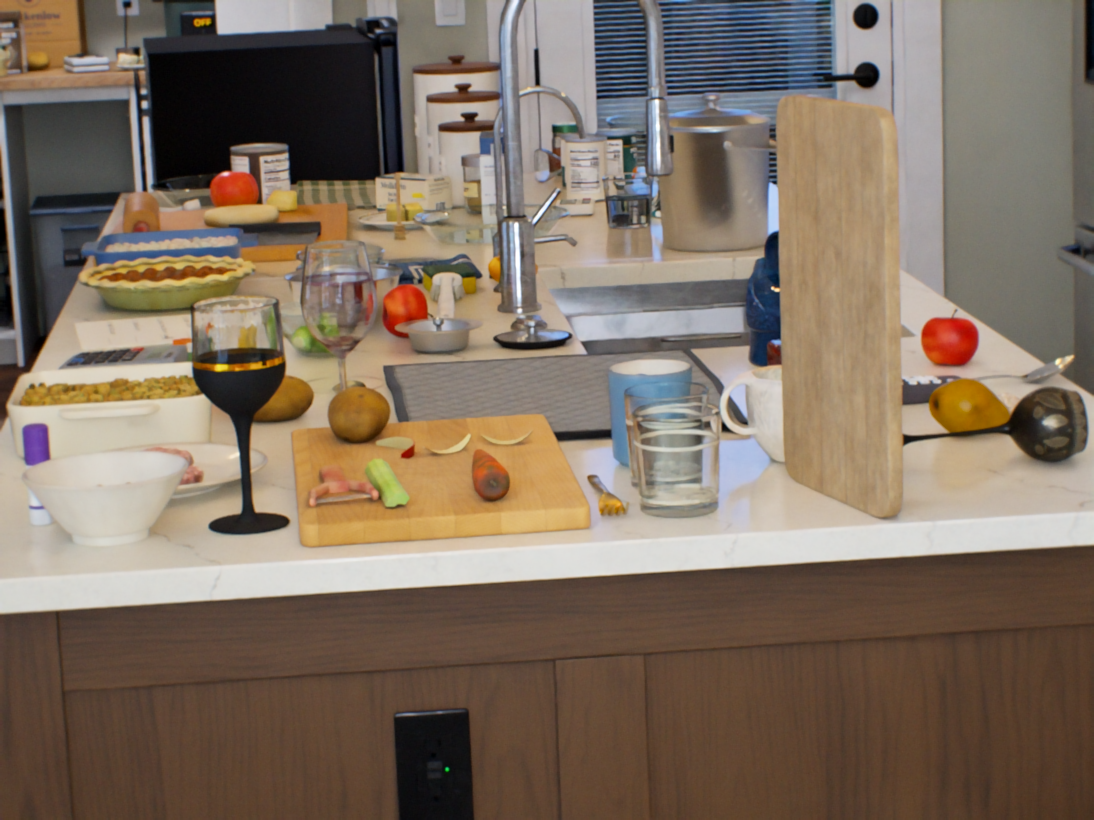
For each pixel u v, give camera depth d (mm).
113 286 3823
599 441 2893
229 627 2485
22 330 8668
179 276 3919
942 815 2595
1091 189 6104
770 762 2569
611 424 2771
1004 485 2624
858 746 2574
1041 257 6656
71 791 2506
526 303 3727
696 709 2551
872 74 6485
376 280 3590
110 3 9013
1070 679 2581
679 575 2516
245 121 5414
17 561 2486
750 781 2570
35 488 2501
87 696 2494
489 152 4607
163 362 3303
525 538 2495
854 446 2542
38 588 2428
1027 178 6614
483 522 2504
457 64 5191
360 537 2494
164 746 2510
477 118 4977
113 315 3845
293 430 3013
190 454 2808
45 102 8495
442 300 3717
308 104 5428
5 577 2431
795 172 2595
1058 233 6648
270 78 5406
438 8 6396
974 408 2811
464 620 2505
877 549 2495
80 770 2507
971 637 2563
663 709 2548
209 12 8578
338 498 2558
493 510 2513
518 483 2608
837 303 2542
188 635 2483
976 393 2815
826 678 2557
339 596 2489
